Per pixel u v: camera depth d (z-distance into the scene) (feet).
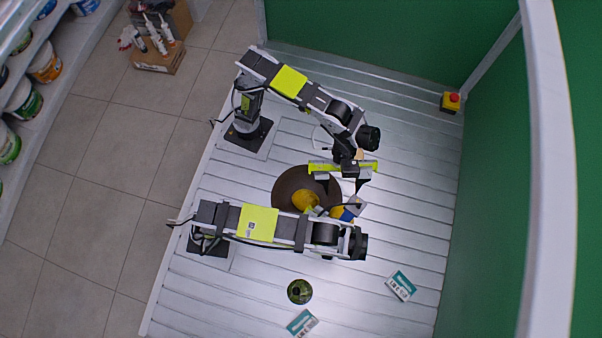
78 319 5.487
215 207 2.147
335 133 2.637
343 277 3.460
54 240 6.008
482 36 3.350
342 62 4.419
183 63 7.529
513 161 2.665
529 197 2.286
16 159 6.136
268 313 3.319
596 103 1.693
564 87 0.790
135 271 5.878
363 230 3.639
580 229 1.628
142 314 5.604
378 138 2.610
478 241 2.938
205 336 3.216
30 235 6.015
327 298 3.382
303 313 3.205
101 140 6.813
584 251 1.544
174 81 7.349
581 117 1.828
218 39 7.788
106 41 7.817
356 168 2.491
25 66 5.706
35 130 6.388
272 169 3.869
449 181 3.852
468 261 3.018
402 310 3.340
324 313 3.327
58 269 5.805
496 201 2.803
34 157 6.551
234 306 3.335
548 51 0.835
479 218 3.052
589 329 1.329
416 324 3.288
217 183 3.799
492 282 2.469
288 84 2.488
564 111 0.761
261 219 2.133
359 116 2.482
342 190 3.795
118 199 6.360
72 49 7.185
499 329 2.137
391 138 4.034
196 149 6.765
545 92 0.780
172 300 3.334
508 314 2.097
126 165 6.618
